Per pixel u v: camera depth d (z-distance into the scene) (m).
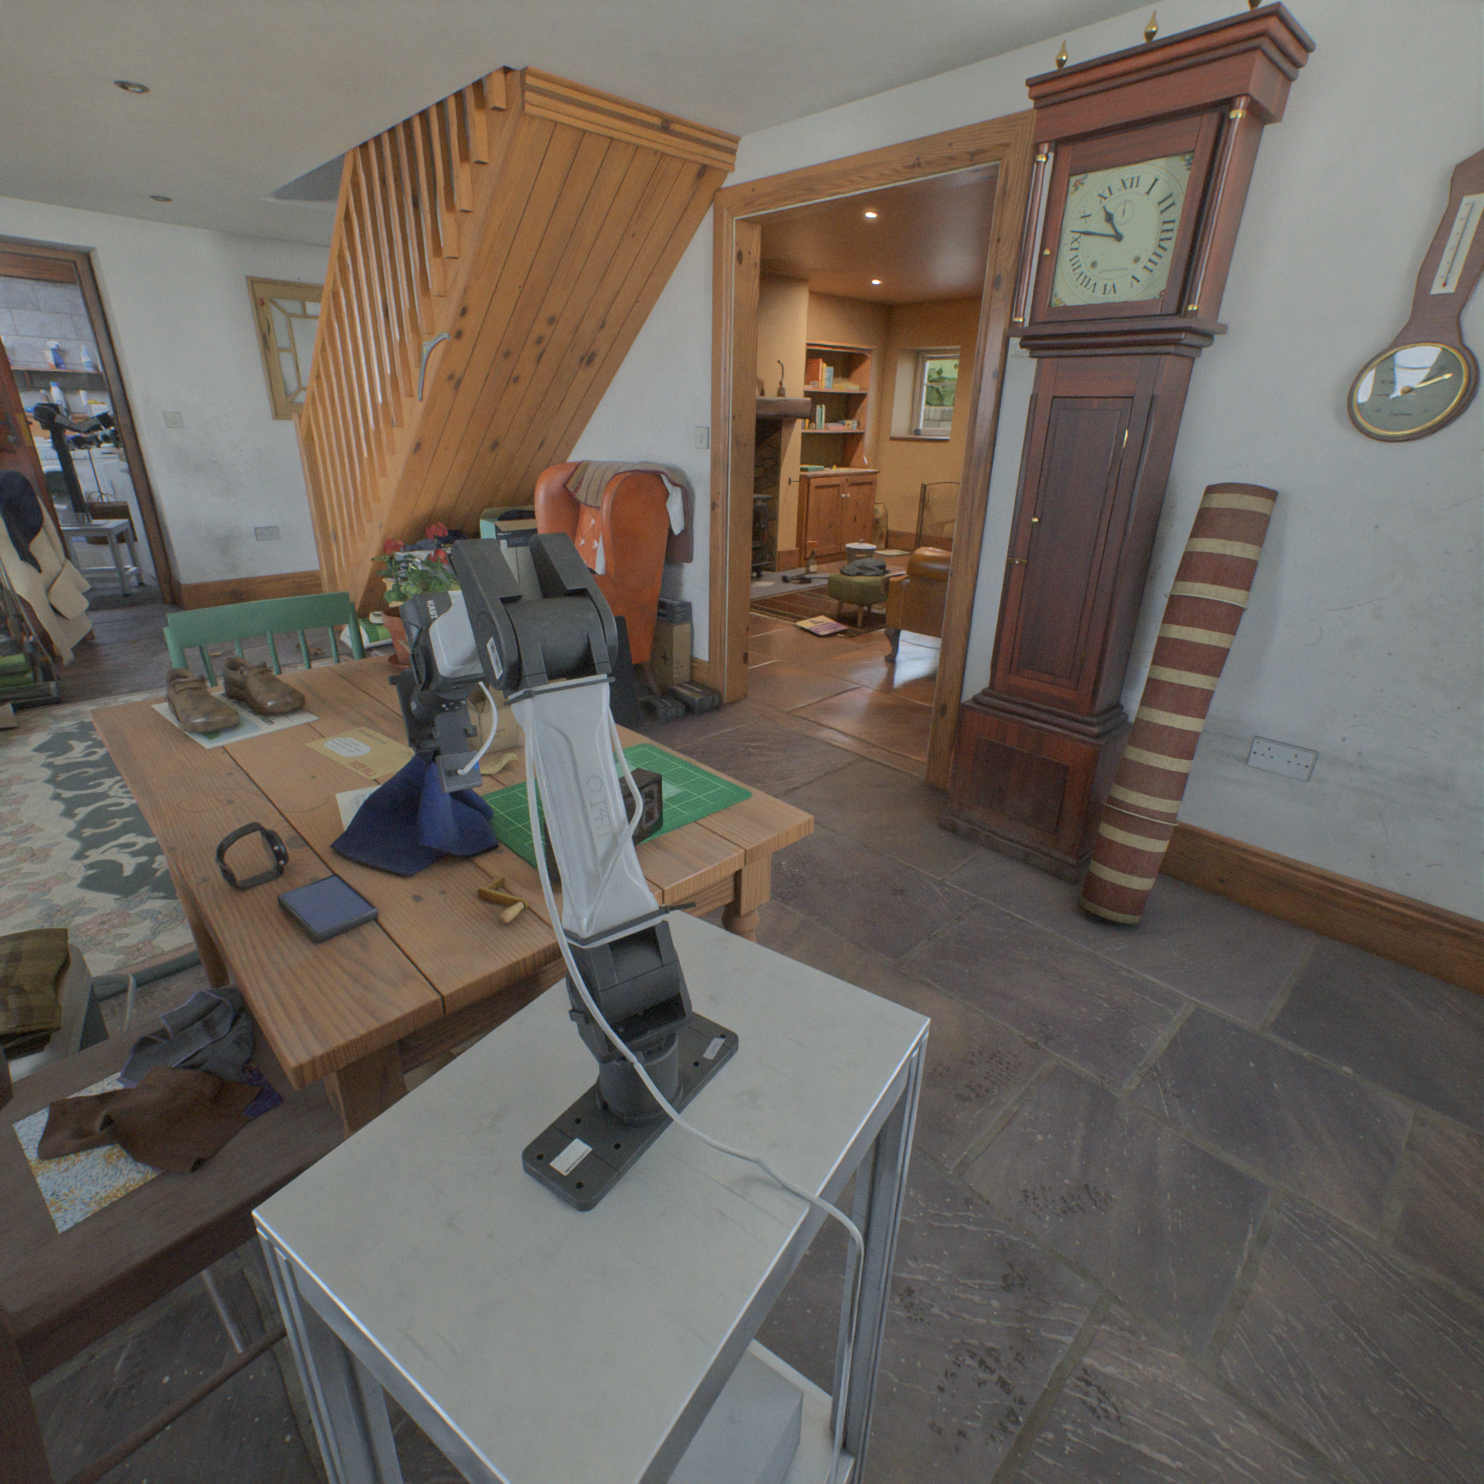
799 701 3.828
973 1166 1.481
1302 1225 1.389
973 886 2.363
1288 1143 1.544
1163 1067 1.716
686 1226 0.545
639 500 3.402
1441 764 1.911
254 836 1.079
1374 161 1.746
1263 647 2.114
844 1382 0.610
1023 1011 1.871
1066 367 2.097
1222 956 2.073
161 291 4.665
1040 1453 1.078
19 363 7.746
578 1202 0.551
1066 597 2.245
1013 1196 1.426
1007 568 2.349
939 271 5.616
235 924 0.897
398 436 3.617
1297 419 1.943
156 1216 0.884
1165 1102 1.629
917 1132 1.548
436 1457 1.059
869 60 2.265
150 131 3.033
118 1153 0.955
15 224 4.204
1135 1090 1.658
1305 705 2.078
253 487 5.262
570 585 0.606
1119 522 2.098
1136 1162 1.497
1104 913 2.149
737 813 1.169
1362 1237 1.376
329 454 4.223
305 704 1.551
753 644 4.725
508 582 0.586
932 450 7.509
